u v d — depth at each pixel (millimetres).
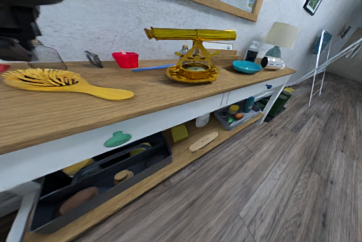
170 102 254
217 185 619
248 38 714
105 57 355
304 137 1070
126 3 320
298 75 2159
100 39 328
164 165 507
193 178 624
